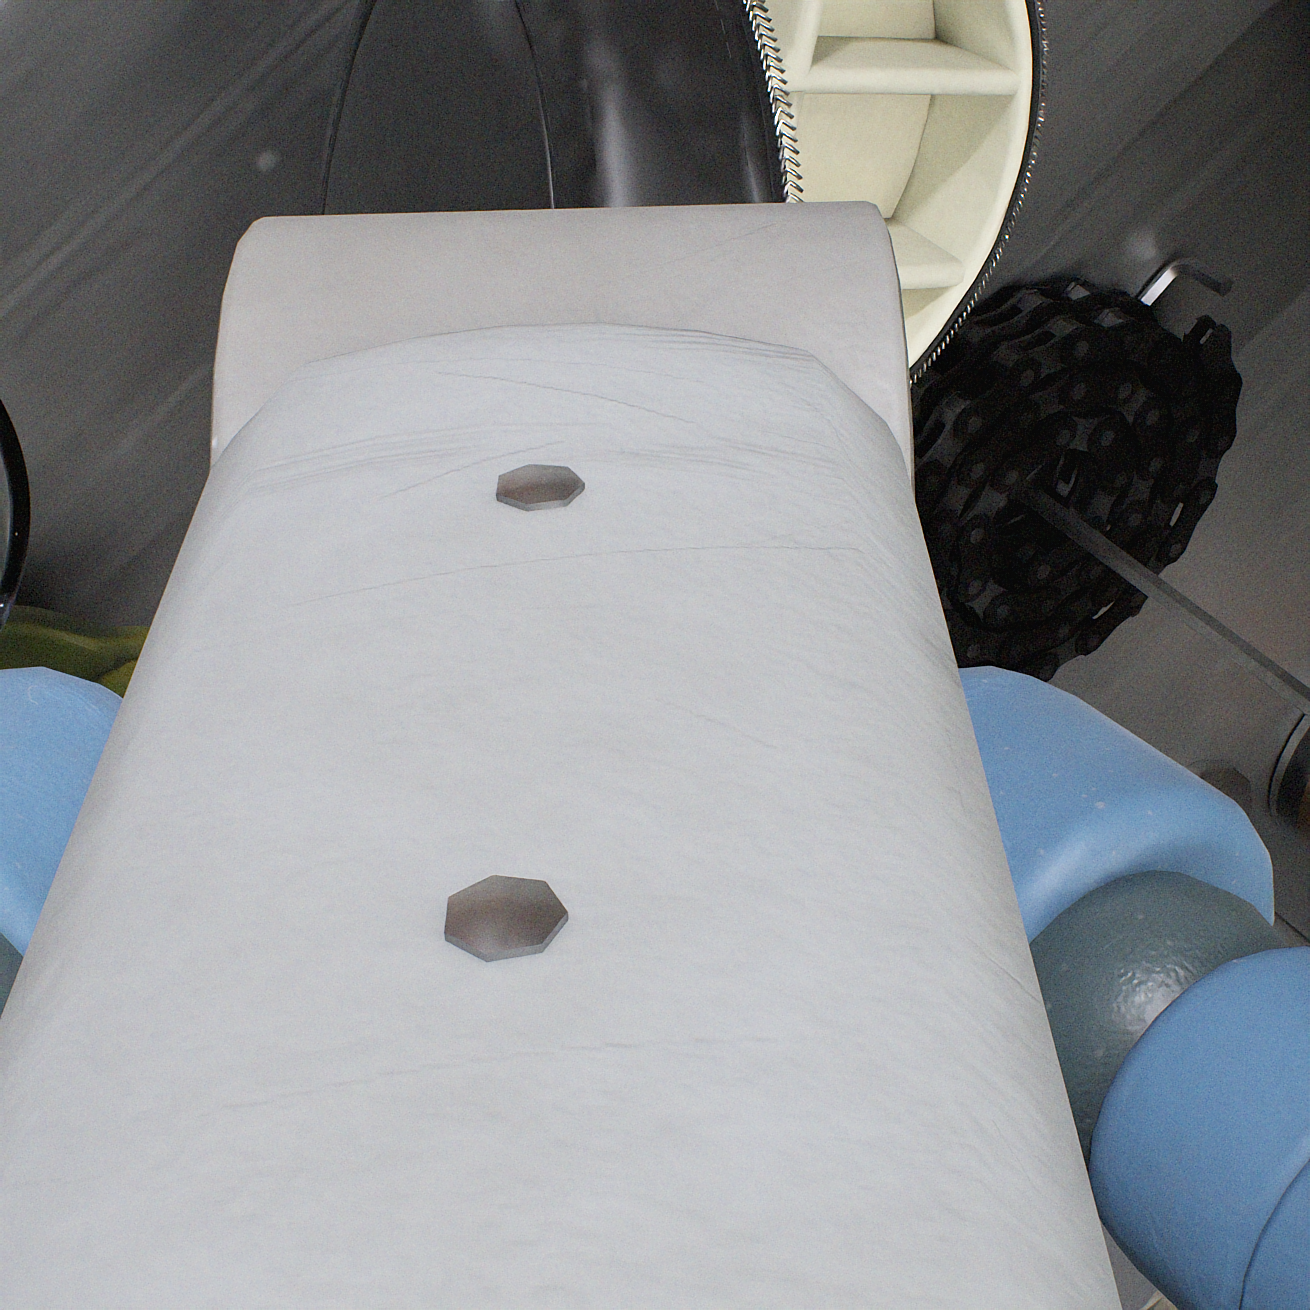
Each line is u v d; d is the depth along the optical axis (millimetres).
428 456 51
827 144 328
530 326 58
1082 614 424
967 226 333
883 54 309
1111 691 482
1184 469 414
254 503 51
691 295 62
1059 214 380
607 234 65
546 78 183
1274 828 569
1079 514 408
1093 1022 114
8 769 131
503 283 63
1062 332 373
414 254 64
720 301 62
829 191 334
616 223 66
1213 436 413
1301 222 422
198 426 302
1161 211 395
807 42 289
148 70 267
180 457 303
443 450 51
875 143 333
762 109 185
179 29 267
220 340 62
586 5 181
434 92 212
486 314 62
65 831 130
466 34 202
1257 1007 108
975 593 397
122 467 299
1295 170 411
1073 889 120
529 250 64
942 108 334
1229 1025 108
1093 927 117
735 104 182
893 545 51
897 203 344
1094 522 407
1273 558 489
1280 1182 102
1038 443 383
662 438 52
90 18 259
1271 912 131
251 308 63
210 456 61
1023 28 309
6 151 263
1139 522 415
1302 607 510
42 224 271
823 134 326
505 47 192
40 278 275
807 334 61
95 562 305
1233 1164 103
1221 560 477
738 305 62
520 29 189
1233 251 415
